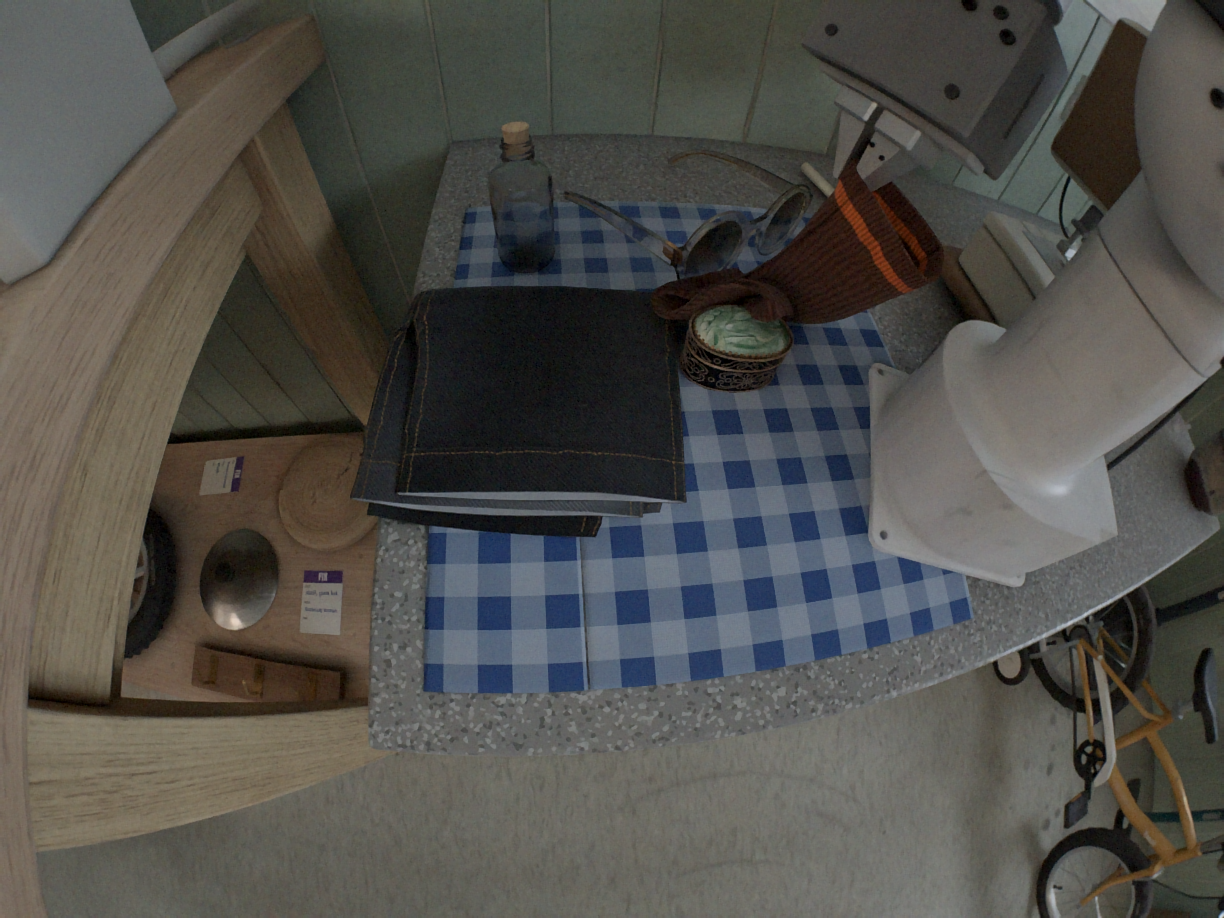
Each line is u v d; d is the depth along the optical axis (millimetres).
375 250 518
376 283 567
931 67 106
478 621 209
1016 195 405
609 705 192
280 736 286
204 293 270
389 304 605
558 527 224
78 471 163
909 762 730
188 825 636
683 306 250
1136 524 217
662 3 285
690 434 253
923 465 199
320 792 722
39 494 104
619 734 186
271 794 252
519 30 306
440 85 350
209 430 860
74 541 156
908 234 181
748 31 301
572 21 301
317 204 393
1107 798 544
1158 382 85
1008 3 68
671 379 263
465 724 188
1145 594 481
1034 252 227
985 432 168
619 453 236
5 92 56
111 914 439
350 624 662
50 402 111
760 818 710
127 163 140
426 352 261
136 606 610
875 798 703
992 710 755
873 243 176
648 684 196
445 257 319
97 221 124
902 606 207
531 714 190
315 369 716
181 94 186
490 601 213
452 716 189
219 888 573
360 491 226
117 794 124
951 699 784
